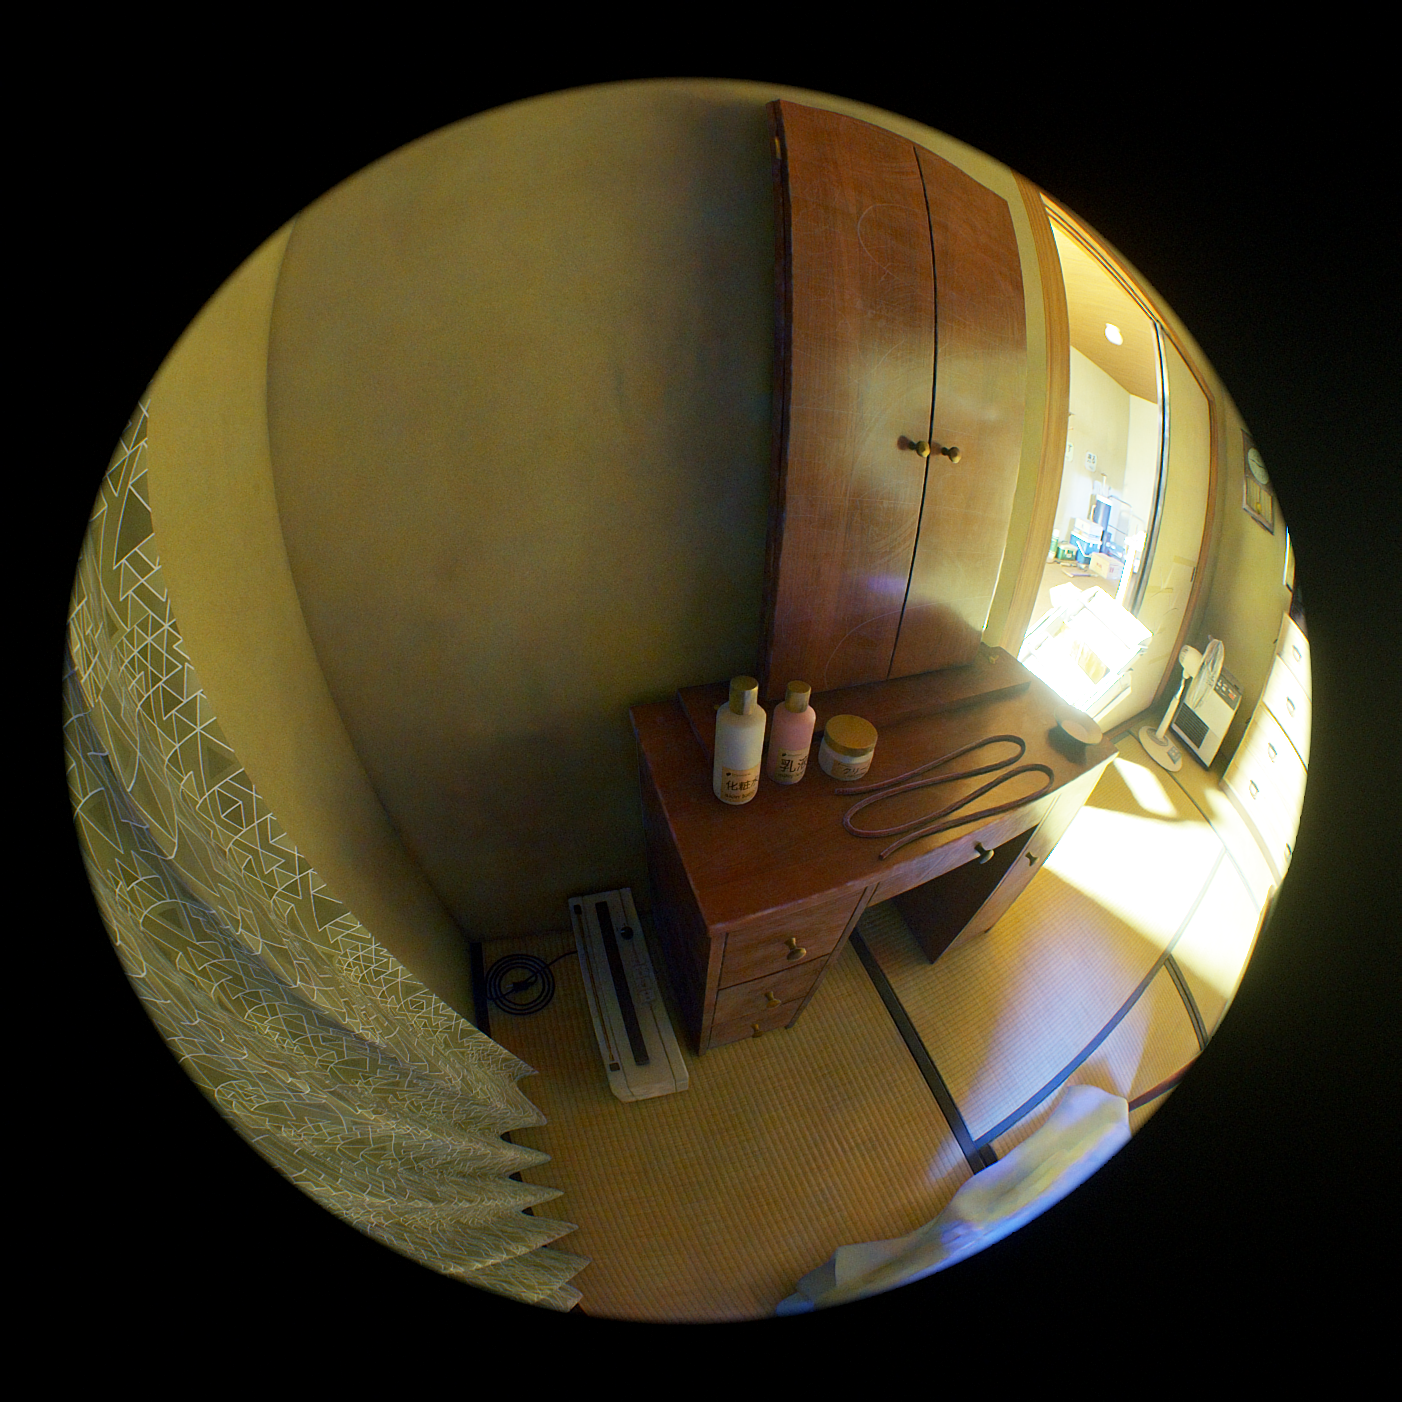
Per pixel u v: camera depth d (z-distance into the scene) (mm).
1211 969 562
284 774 423
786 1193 530
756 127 255
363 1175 152
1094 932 903
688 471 577
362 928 346
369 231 244
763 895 476
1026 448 673
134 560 114
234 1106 92
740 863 510
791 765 585
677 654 728
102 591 90
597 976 813
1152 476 3331
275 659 432
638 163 293
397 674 610
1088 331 1985
